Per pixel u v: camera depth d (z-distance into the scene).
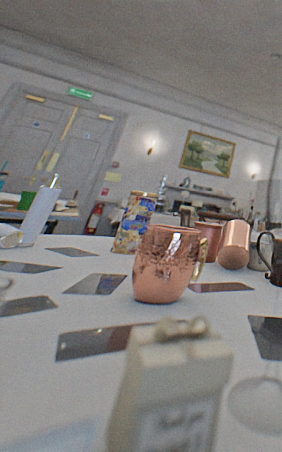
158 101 5.745
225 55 4.369
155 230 0.419
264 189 5.114
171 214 4.658
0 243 0.633
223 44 4.092
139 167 5.249
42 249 0.670
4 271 0.480
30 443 0.119
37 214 0.695
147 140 5.444
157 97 5.753
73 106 4.882
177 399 0.165
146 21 3.822
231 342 0.314
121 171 5.063
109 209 4.827
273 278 0.614
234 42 4.007
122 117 5.269
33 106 4.583
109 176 4.920
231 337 0.326
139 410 0.155
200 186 5.695
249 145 6.761
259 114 6.617
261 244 0.768
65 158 4.653
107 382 0.226
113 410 0.183
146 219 0.769
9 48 4.592
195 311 0.391
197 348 0.185
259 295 0.516
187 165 5.756
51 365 0.242
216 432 0.172
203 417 0.170
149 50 4.540
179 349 0.181
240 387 0.238
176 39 4.135
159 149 5.534
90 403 0.204
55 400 0.205
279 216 5.510
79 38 4.491
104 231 4.717
